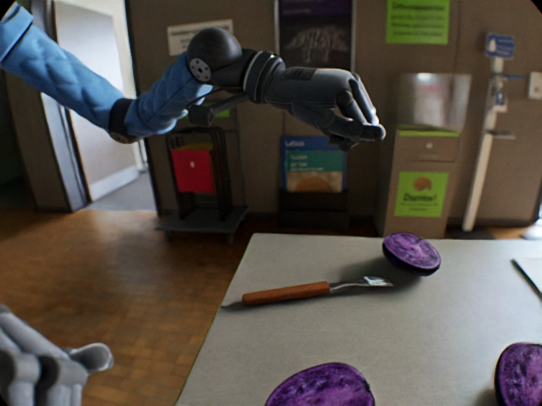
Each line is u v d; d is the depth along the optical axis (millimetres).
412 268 407
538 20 1547
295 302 382
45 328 1299
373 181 2199
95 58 2918
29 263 1875
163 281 1680
